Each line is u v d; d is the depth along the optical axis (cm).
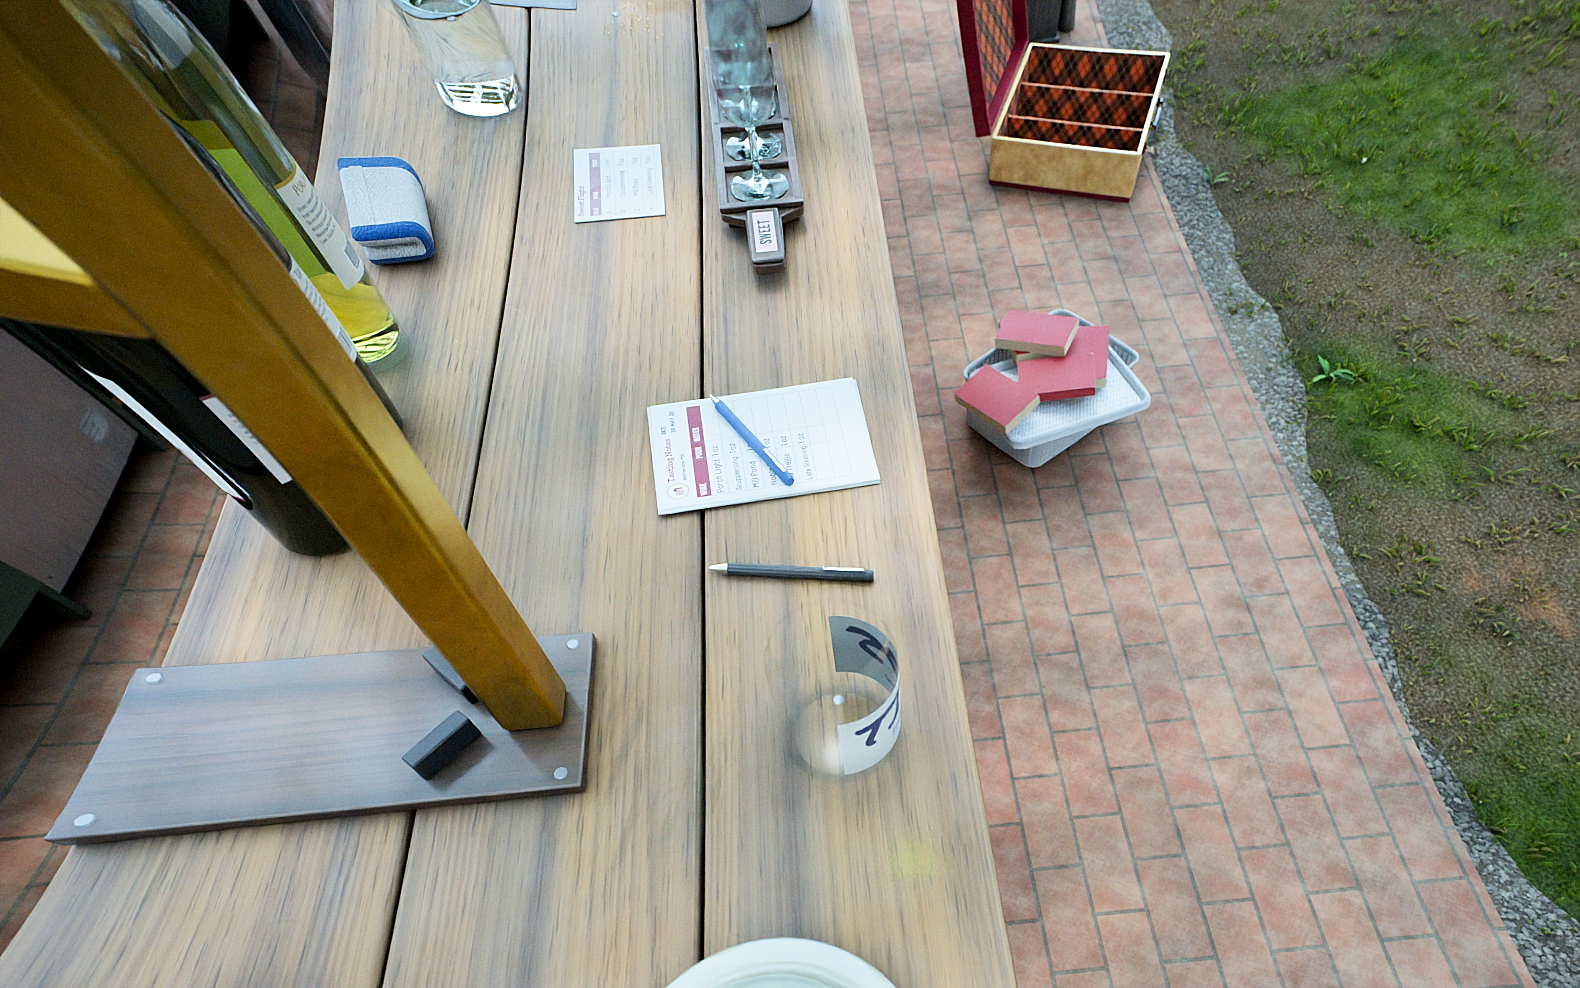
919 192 277.0
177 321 36.1
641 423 81.7
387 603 71.5
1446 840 165.8
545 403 83.2
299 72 300.7
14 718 184.1
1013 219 269.0
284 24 273.0
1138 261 257.3
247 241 36.1
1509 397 224.2
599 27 116.8
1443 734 177.7
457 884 59.3
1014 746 177.4
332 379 39.3
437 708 64.8
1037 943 157.0
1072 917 159.3
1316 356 235.6
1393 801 170.0
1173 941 156.9
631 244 95.6
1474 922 158.0
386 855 60.5
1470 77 290.3
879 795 62.0
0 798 175.5
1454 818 168.3
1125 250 260.0
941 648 68.3
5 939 162.2
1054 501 211.1
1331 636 189.6
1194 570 199.5
